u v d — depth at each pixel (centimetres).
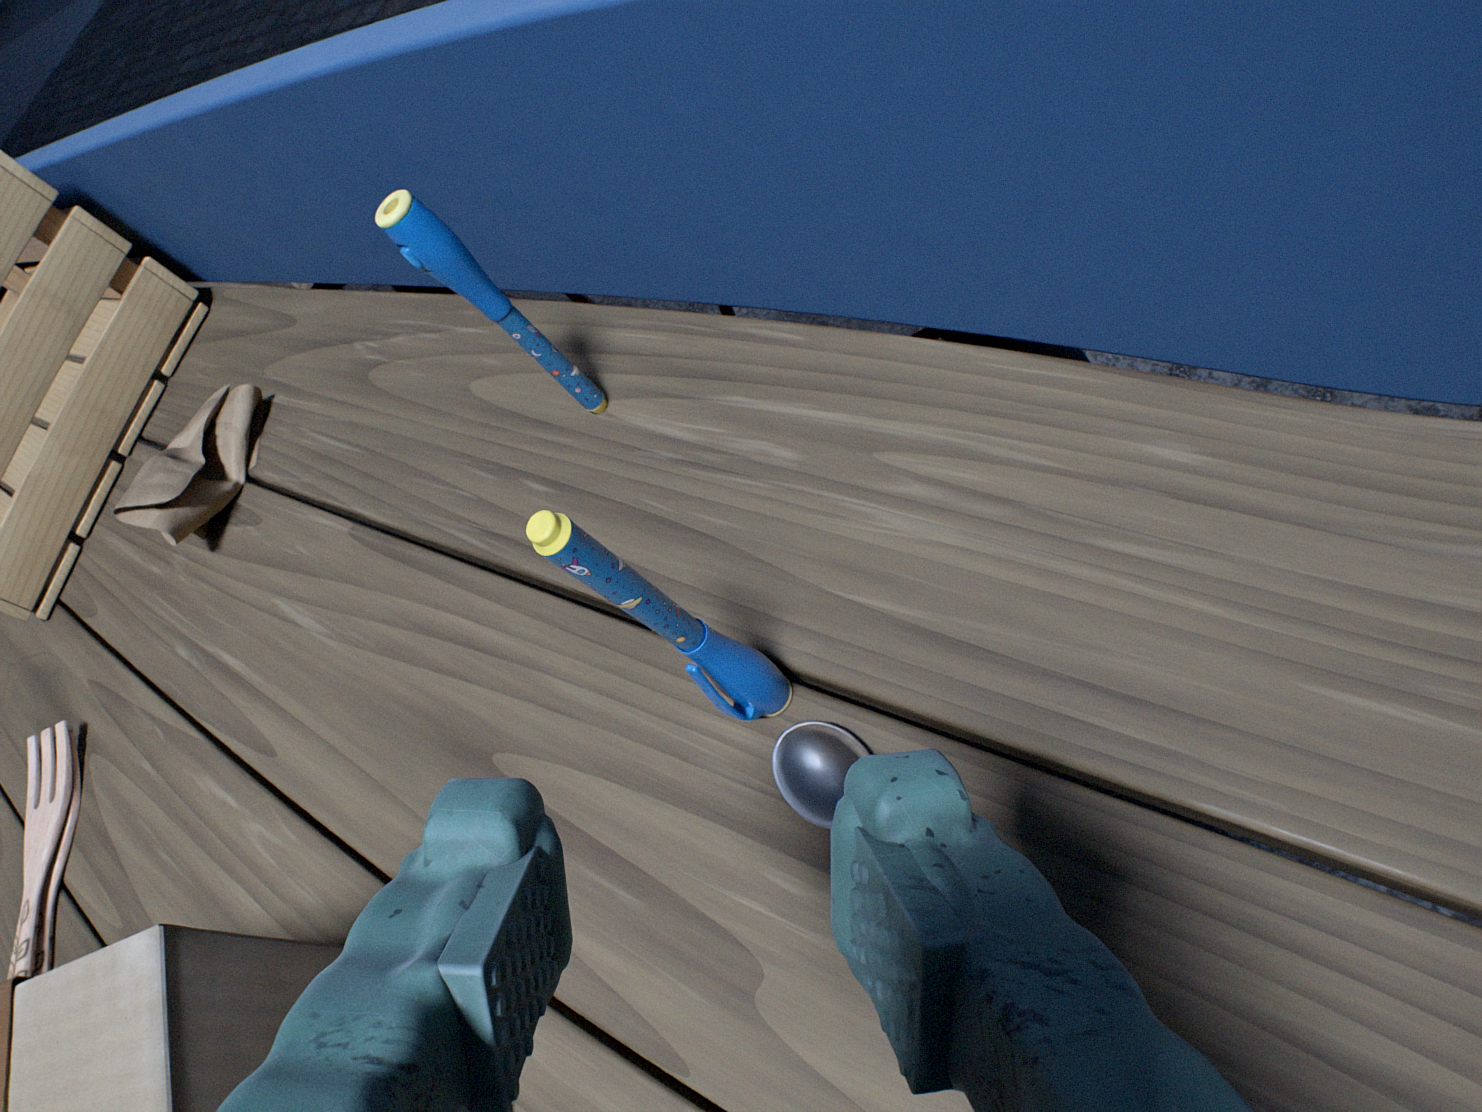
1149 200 22.3
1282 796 22.4
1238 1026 20.9
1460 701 20.8
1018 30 19.4
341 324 57.7
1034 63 20.0
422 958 9.6
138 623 57.9
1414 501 23.0
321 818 41.9
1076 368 30.5
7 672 67.8
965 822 11.3
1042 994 8.0
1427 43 15.3
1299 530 24.5
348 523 49.1
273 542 52.4
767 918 29.3
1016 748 27.3
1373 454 24.0
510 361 46.9
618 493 39.7
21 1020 24.7
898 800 11.3
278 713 46.4
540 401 44.5
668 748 33.7
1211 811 23.3
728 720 32.9
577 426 42.5
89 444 65.4
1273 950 21.1
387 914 10.8
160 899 46.3
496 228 42.4
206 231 60.2
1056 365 31.0
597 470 40.8
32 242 72.9
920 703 29.4
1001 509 30.3
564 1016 31.9
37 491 63.0
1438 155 17.0
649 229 36.7
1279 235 20.9
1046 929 9.1
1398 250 19.5
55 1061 23.1
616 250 39.6
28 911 49.9
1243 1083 20.4
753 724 32.3
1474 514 22.1
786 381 37.2
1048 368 31.1
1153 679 25.5
